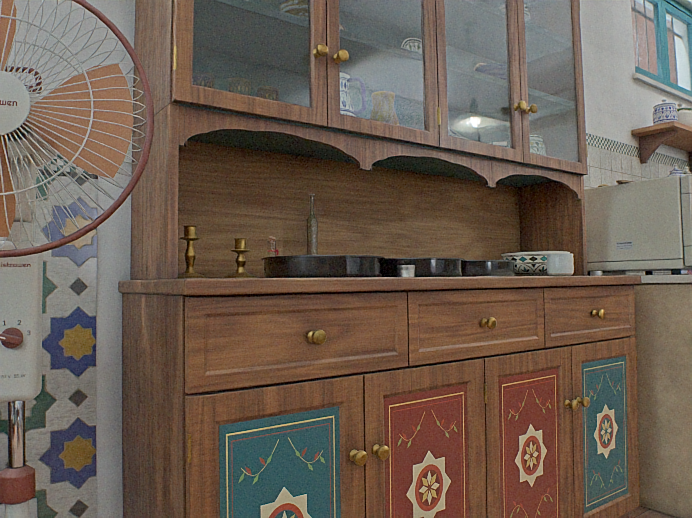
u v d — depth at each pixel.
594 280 1.736
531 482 1.554
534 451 1.567
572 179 2.028
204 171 1.505
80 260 1.321
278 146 1.561
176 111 1.181
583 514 1.684
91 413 1.317
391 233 1.876
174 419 1.044
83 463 1.300
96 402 1.328
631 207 2.190
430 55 1.603
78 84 0.842
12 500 0.838
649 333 2.082
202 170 1.502
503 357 1.498
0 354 0.843
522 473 1.533
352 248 1.779
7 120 0.752
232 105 1.235
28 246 0.865
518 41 1.853
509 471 1.501
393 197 1.889
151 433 1.159
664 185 2.087
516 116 1.820
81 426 1.302
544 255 1.900
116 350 1.361
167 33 1.197
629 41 2.930
